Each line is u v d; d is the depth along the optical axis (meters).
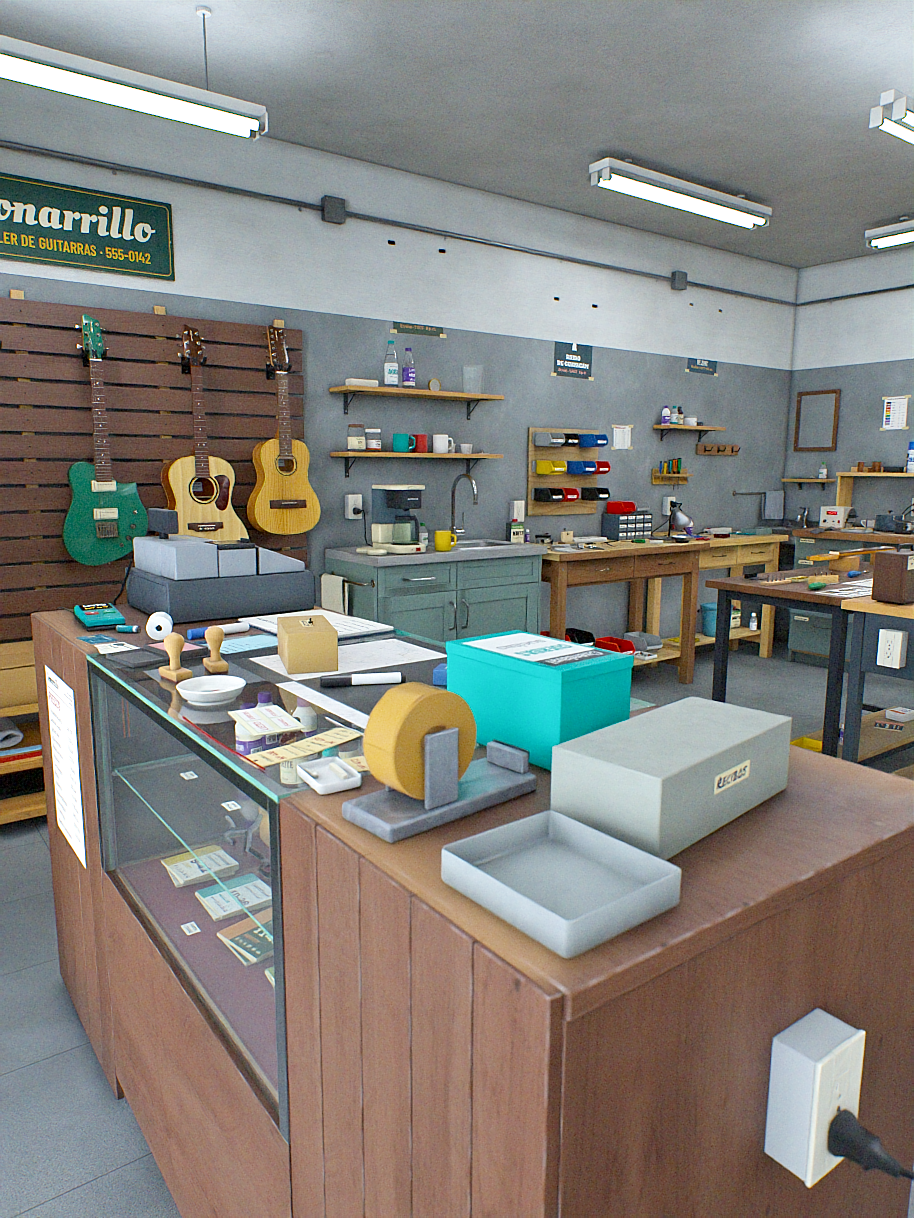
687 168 4.004
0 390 3.153
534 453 4.770
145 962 1.412
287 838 0.876
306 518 3.803
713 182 4.199
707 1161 0.695
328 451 4.028
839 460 5.906
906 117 2.633
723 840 0.787
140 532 3.410
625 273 5.017
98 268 3.317
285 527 3.747
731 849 0.768
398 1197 0.751
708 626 5.624
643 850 0.741
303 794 0.892
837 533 5.290
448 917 0.652
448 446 4.339
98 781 1.571
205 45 2.646
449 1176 0.676
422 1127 0.704
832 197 4.422
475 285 4.395
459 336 4.381
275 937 0.930
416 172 4.076
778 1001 0.727
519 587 4.251
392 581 3.806
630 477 5.285
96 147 3.264
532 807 0.861
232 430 3.698
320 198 3.829
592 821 0.778
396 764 0.786
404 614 3.870
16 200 3.122
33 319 3.185
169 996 1.310
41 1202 1.496
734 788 0.822
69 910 1.941
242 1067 1.083
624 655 1.012
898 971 0.863
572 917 0.643
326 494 4.053
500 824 0.820
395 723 0.788
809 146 3.724
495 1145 0.619
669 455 5.473
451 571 3.985
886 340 5.568
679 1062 0.650
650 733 0.843
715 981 0.665
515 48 2.865
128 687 1.332
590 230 4.809
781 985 0.727
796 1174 0.723
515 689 0.992
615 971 0.583
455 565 3.994
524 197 4.446
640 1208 0.646
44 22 2.711
